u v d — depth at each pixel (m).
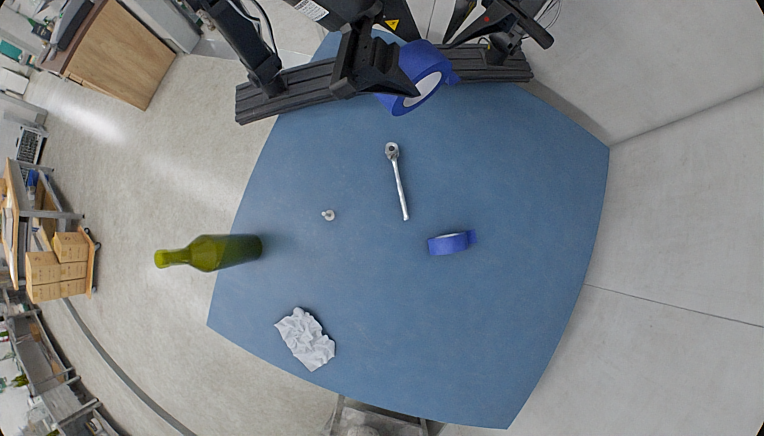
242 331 0.573
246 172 1.386
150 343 1.326
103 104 1.428
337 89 0.142
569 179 0.592
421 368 0.570
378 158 0.593
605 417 0.357
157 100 1.417
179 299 1.347
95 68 0.756
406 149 0.595
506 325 0.575
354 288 0.580
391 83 0.195
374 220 0.587
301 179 0.591
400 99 0.231
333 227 0.586
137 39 0.975
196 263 1.360
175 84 1.422
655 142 0.500
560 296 0.577
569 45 0.488
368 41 0.137
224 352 1.333
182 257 1.361
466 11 0.202
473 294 0.579
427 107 0.600
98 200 1.380
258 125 1.399
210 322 0.573
